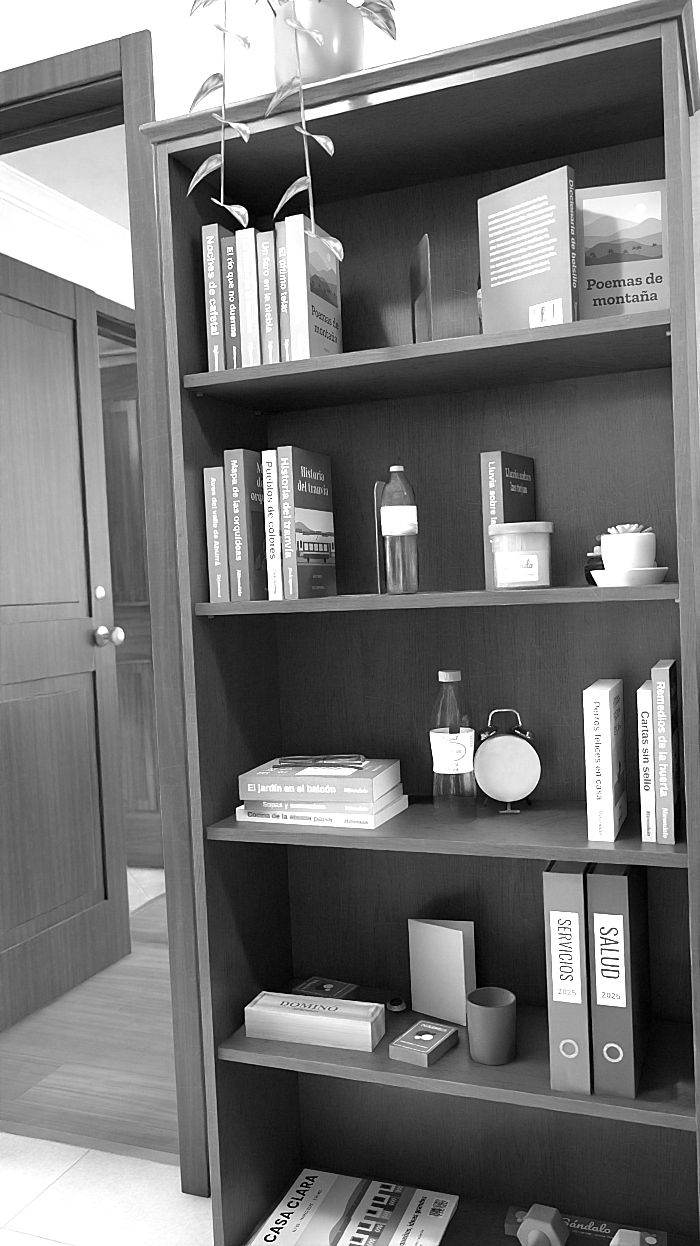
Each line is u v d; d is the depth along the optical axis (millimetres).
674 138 1185
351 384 1488
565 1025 1319
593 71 1257
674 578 1480
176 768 1809
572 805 1520
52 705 2790
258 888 1637
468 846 1336
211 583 1499
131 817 4078
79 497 2934
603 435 1507
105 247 3325
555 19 1508
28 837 2686
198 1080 1828
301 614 1708
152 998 2758
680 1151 1521
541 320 1337
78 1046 2483
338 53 1388
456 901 1632
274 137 1401
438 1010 1563
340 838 1405
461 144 1450
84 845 2903
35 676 2721
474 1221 1584
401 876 1666
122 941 3051
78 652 2893
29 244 2978
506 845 1317
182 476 1456
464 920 1629
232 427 1597
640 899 1420
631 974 1294
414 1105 1679
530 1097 1323
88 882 2916
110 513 4038
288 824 1480
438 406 1599
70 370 2911
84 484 2945
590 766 1310
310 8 1375
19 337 2705
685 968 1504
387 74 1296
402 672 1646
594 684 1386
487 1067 1399
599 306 1365
